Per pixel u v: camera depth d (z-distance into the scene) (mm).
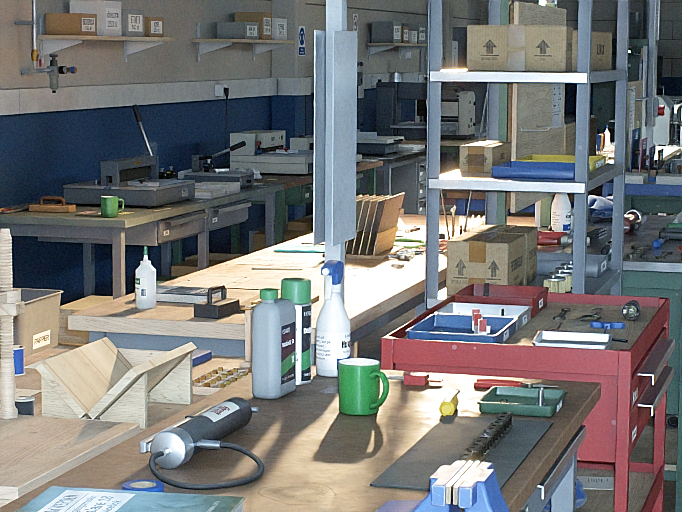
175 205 8403
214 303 4381
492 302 4293
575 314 4341
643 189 8356
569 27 4871
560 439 3047
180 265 9294
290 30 12070
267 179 10125
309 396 3389
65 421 3218
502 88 5755
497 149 5125
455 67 17296
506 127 5767
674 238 6272
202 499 2512
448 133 14862
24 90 8370
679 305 5694
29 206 8020
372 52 14614
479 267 4903
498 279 4891
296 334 3496
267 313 3333
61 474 2886
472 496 2194
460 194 8589
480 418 3178
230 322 4301
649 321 4236
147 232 8185
